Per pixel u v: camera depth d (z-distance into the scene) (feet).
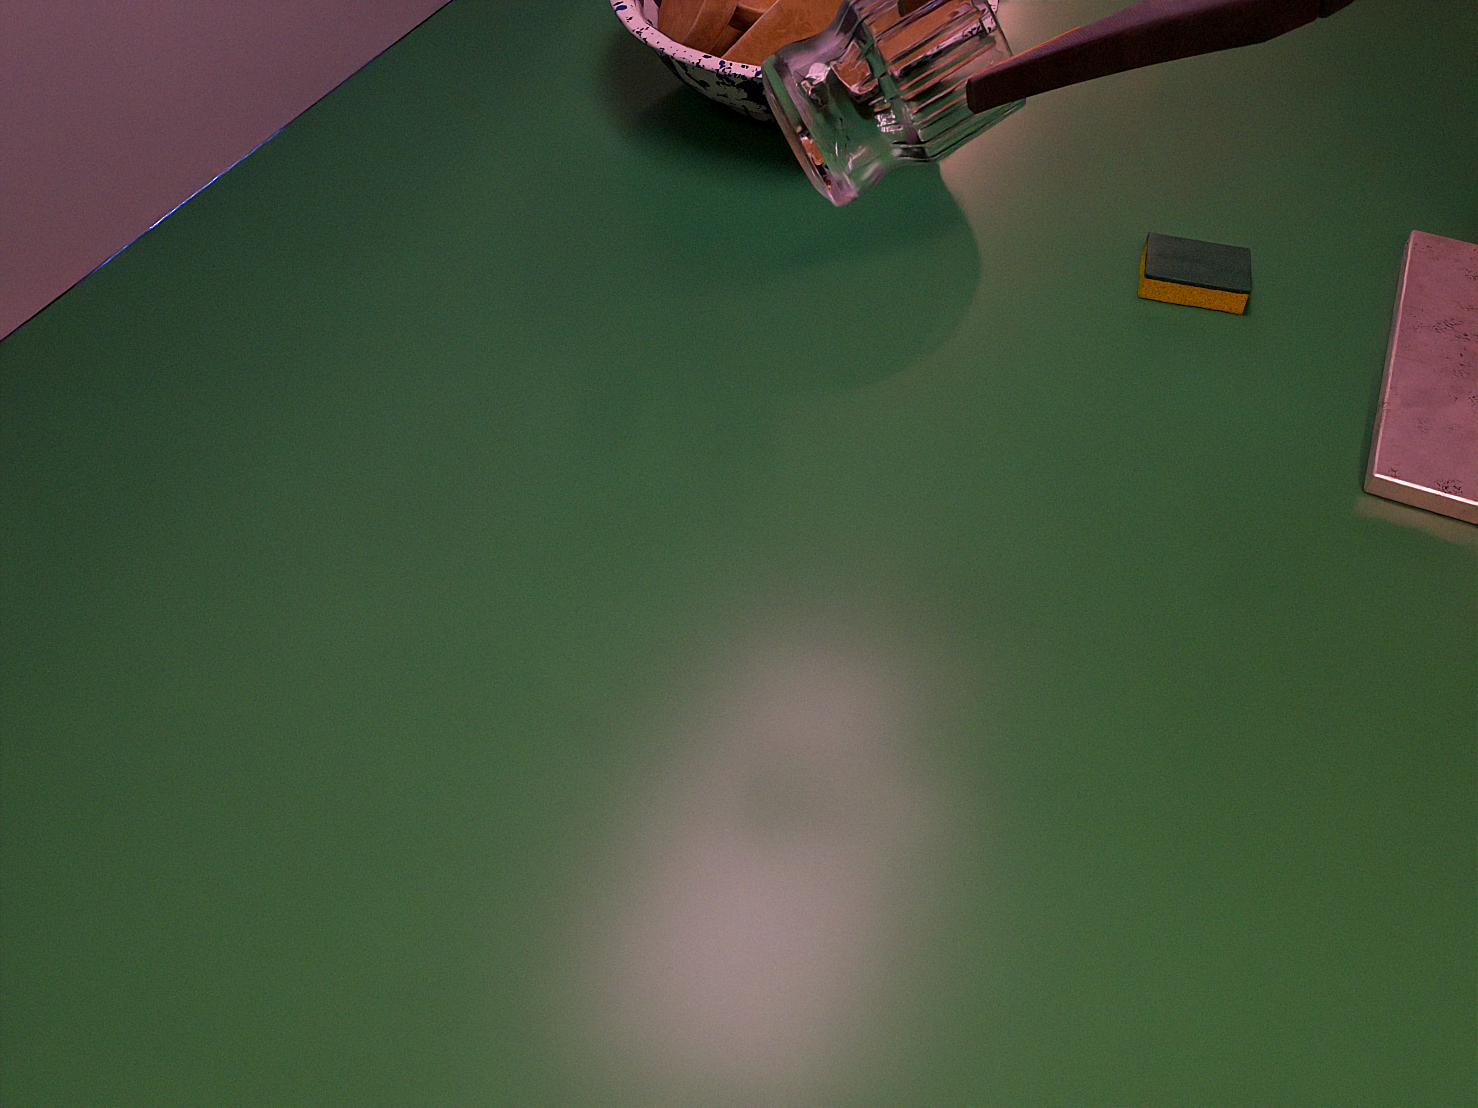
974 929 2.047
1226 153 3.617
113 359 2.965
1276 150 3.631
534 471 2.733
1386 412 2.800
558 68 3.903
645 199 3.431
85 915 2.047
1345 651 2.432
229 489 2.688
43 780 2.213
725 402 2.888
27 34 2.811
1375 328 3.093
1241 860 2.134
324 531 2.610
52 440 2.781
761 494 2.694
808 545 2.599
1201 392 2.928
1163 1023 1.949
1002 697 2.352
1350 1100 1.875
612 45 4.004
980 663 2.403
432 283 3.172
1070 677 2.384
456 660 2.395
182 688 2.345
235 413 2.846
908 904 2.075
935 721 2.314
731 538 2.610
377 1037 1.922
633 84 3.842
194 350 2.990
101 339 3.013
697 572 2.547
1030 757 2.265
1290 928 2.054
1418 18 4.185
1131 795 2.216
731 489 2.703
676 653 2.411
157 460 2.743
